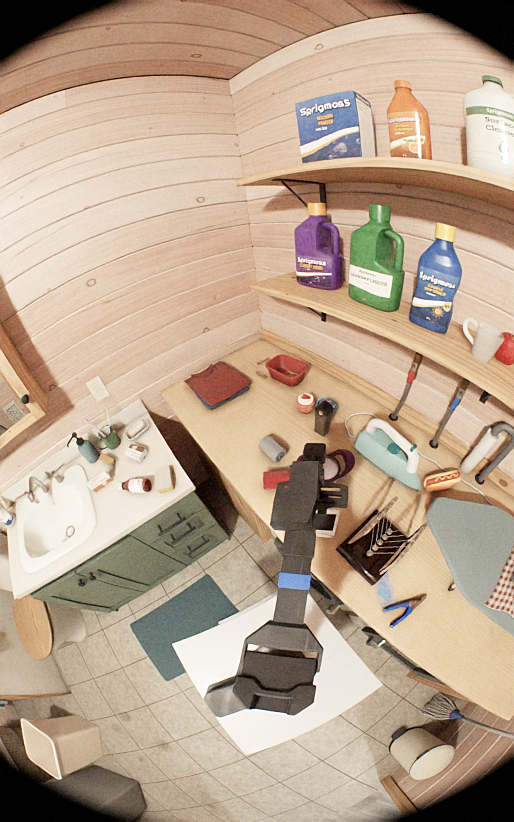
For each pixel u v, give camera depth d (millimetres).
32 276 527
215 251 948
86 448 899
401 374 798
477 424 602
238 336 1306
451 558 414
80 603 780
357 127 274
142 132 432
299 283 765
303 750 380
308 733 479
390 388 874
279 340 1282
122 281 777
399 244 439
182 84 325
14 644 496
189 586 1244
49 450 882
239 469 802
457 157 228
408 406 826
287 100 376
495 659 186
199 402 1064
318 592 936
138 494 832
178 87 332
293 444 850
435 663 271
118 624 1020
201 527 1101
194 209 773
